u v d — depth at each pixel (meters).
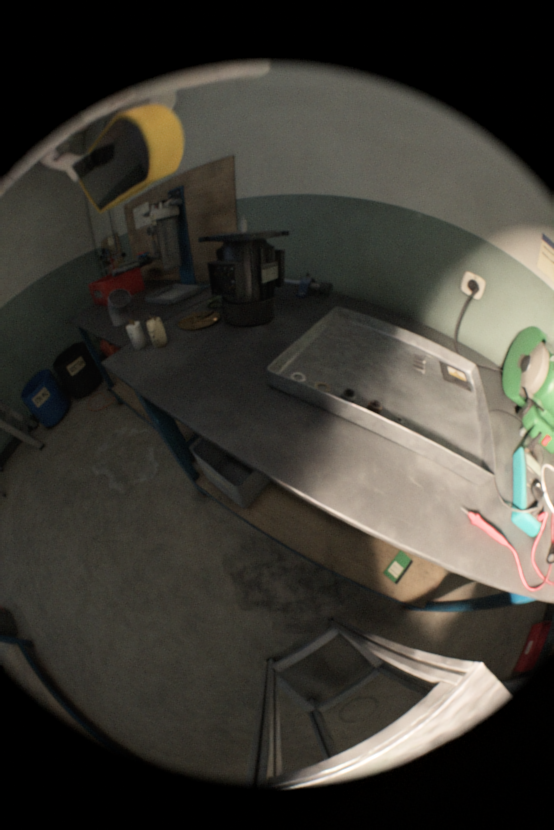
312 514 0.866
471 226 0.264
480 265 0.329
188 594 0.780
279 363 0.375
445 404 0.339
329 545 0.780
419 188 0.276
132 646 0.550
